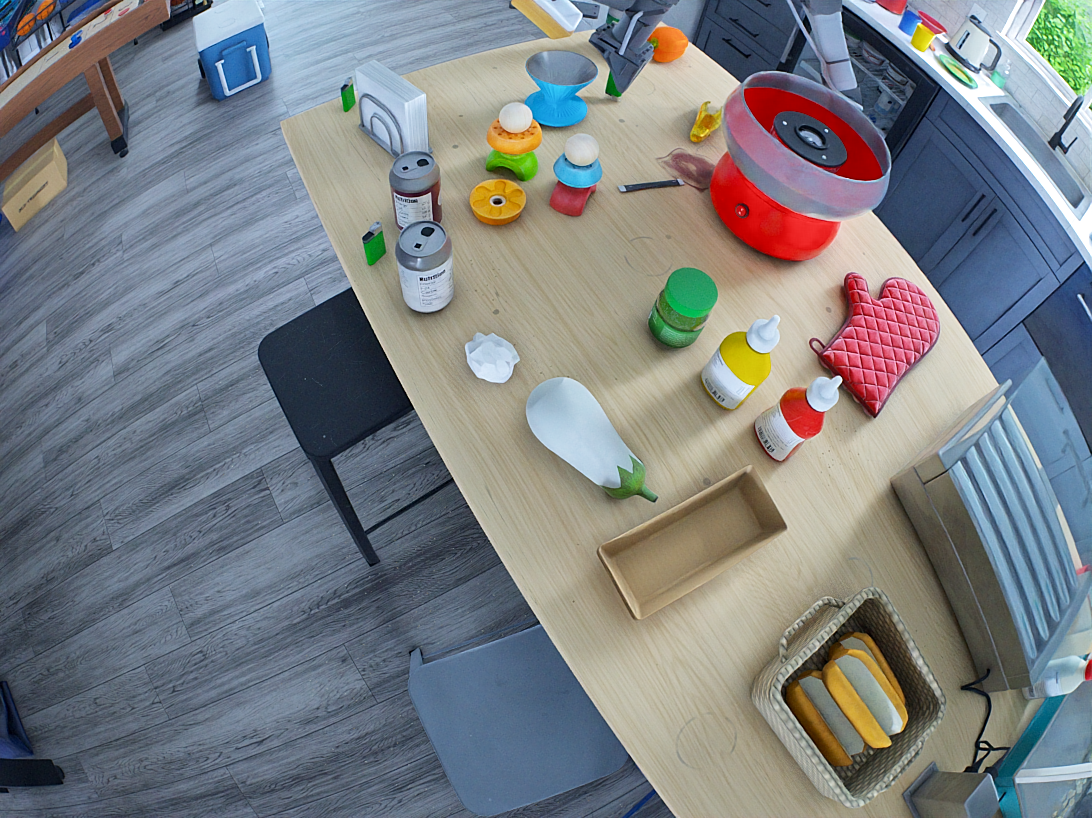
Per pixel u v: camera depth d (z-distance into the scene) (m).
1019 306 1.538
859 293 0.819
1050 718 0.519
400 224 0.770
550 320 0.767
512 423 0.706
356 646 1.391
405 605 1.453
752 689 0.593
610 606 0.633
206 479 1.509
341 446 0.941
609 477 0.646
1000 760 0.471
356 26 2.457
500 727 0.790
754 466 0.716
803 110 0.811
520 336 0.753
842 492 0.714
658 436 0.719
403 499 1.564
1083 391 1.358
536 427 0.651
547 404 0.640
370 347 1.013
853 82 0.862
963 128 1.417
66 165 1.954
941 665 0.624
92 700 1.149
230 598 1.387
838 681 0.531
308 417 0.950
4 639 1.117
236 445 1.562
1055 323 1.401
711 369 0.713
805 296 0.834
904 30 1.431
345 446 0.948
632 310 0.786
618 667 0.606
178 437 1.545
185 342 1.670
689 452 0.715
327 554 1.479
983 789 0.423
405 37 2.418
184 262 1.790
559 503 0.674
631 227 0.845
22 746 0.901
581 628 0.620
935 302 0.877
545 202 0.847
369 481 1.573
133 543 1.393
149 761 1.118
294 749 1.244
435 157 0.867
